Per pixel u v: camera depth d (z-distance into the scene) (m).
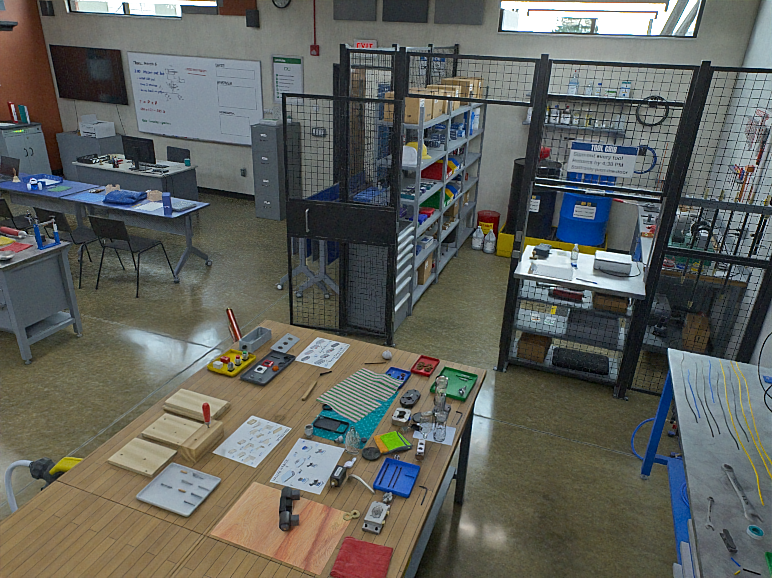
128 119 9.424
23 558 1.903
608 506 3.415
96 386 4.323
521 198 4.141
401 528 2.068
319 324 5.370
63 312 4.981
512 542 3.140
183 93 8.839
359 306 5.125
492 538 3.159
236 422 2.583
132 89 9.150
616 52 6.559
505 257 7.225
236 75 8.395
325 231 4.690
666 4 4.136
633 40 6.458
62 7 9.069
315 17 7.665
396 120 4.262
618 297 4.553
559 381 4.638
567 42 6.698
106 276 6.187
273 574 1.876
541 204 6.889
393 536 2.034
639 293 3.910
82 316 5.332
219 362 2.983
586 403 4.372
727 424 2.683
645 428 4.121
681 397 2.880
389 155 5.469
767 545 2.052
